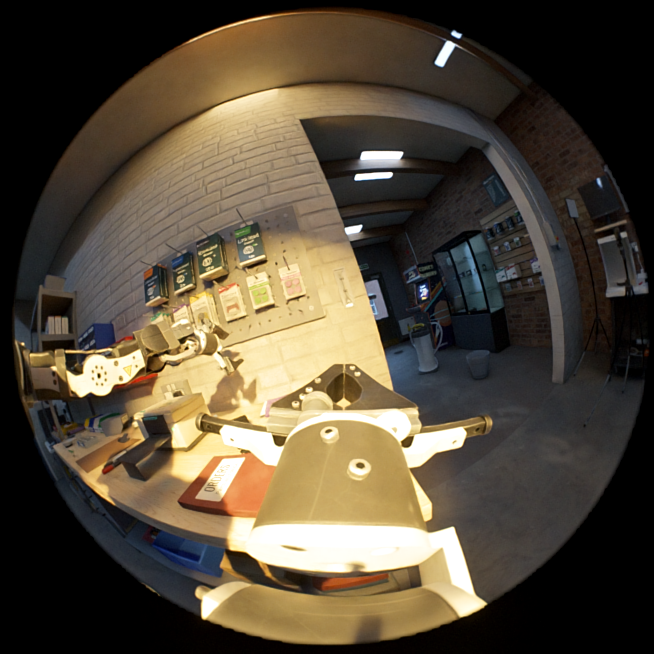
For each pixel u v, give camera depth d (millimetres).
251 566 296
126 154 518
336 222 713
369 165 1900
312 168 708
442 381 2249
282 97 697
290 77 609
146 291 571
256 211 692
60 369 69
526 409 978
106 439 367
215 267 596
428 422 1548
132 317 641
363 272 5496
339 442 59
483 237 2239
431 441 81
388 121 804
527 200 840
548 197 882
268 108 691
